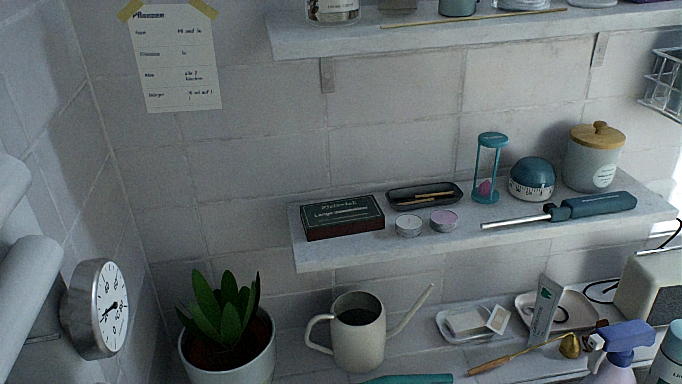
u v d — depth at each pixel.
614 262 0.962
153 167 0.690
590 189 0.761
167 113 0.655
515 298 0.925
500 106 0.740
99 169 0.618
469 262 0.894
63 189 0.505
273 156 0.715
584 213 0.691
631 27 0.547
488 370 0.812
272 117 0.684
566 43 0.707
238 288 0.828
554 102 0.754
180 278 0.796
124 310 0.290
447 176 0.788
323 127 0.706
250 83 0.654
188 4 0.591
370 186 0.771
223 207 0.743
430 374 0.784
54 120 0.507
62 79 0.539
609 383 0.692
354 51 0.504
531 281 0.948
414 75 0.690
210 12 0.599
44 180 0.468
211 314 0.748
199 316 0.655
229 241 0.776
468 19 0.538
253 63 0.642
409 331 0.888
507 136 0.770
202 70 0.633
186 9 0.593
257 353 0.743
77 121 0.565
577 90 0.750
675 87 0.717
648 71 0.755
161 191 0.711
